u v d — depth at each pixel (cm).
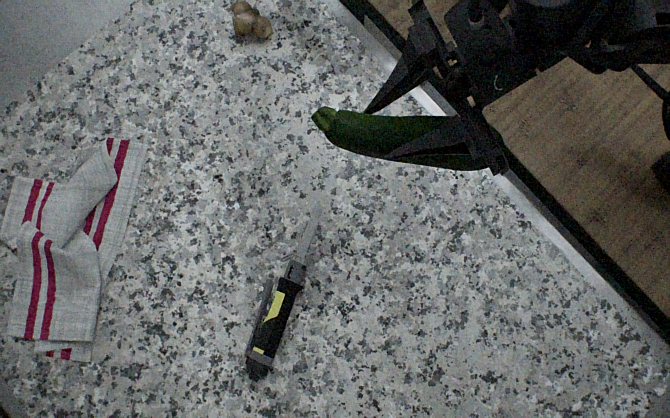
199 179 85.6
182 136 87.0
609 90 97.6
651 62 53.5
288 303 79.1
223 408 78.6
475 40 45.6
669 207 93.2
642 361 80.5
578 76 98.1
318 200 85.0
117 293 81.8
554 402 79.2
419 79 58.5
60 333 79.9
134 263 82.8
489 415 78.7
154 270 82.6
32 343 80.2
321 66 89.7
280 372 79.7
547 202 96.8
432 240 83.9
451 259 83.3
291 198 85.1
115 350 80.1
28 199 84.5
